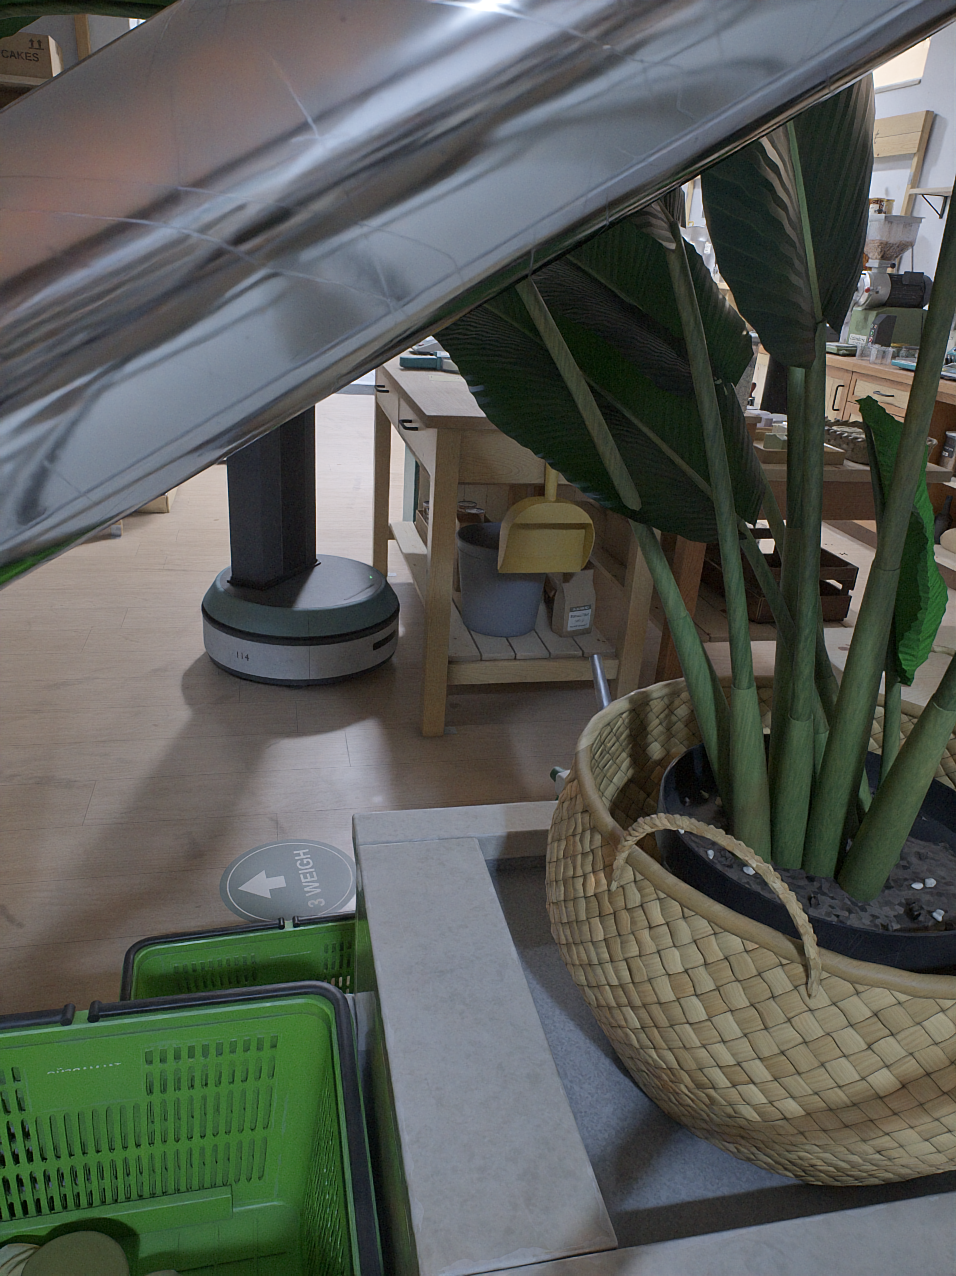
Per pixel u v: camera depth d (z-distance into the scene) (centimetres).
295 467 275.8
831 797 55.6
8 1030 78.1
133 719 250.1
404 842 81.3
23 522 10.2
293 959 138.1
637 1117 62.2
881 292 467.5
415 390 246.8
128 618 313.1
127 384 9.5
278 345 9.9
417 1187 51.9
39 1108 80.3
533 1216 50.8
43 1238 82.6
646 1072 57.9
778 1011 47.5
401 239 9.6
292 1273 82.8
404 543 336.0
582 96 9.3
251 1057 83.7
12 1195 82.1
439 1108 56.6
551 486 226.8
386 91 8.9
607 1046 67.6
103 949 170.8
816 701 61.4
